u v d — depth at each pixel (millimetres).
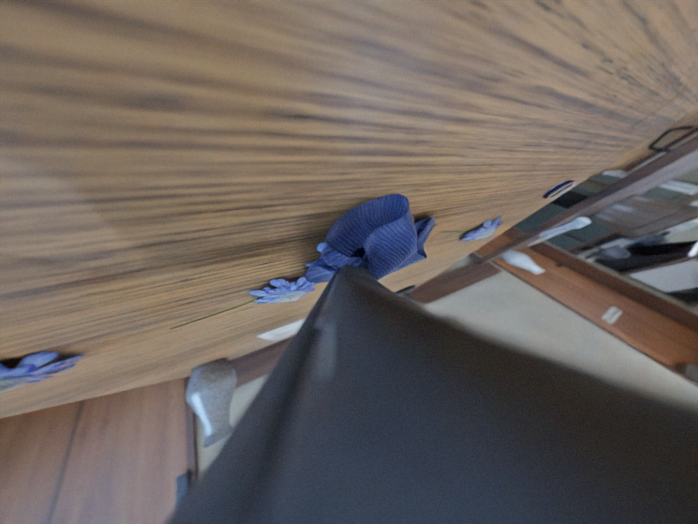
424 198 95
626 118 102
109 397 616
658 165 313
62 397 161
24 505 454
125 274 63
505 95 58
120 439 550
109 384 182
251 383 695
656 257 1352
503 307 1112
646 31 57
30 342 76
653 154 2386
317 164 54
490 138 73
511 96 59
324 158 53
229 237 66
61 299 62
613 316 1292
